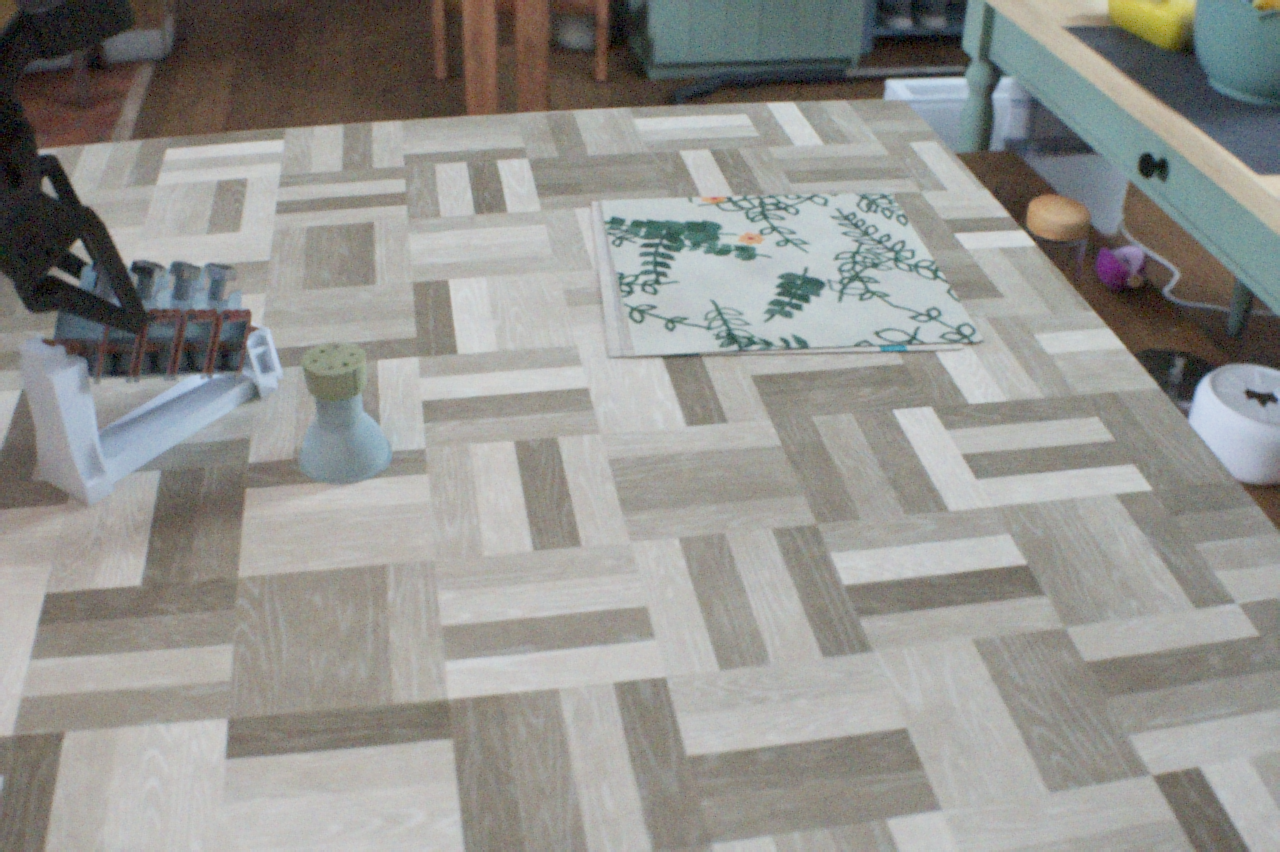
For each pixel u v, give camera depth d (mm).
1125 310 1855
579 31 3935
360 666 608
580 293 892
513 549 679
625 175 1046
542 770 562
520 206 997
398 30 4129
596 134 1112
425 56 3932
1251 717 591
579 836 534
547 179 1037
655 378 810
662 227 969
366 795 547
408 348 831
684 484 726
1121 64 1804
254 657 610
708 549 682
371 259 925
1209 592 662
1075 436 772
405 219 976
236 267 914
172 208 989
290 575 657
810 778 562
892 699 600
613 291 893
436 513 700
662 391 799
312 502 705
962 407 793
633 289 893
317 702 589
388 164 1056
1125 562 680
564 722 585
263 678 600
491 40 3298
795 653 623
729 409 785
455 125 1123
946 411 789
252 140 1094
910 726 587
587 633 631
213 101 3635
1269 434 1480
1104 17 1985
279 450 742
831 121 1150
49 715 574
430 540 683
